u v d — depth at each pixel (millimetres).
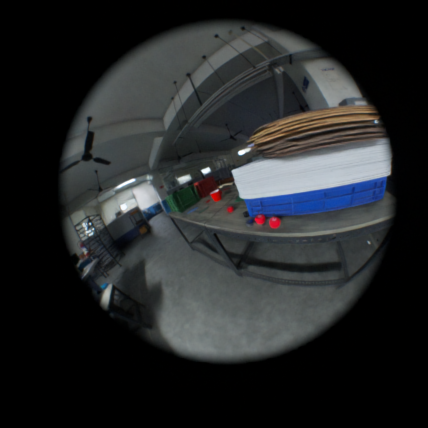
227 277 674
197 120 1009
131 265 871
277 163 202
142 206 4922
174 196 791
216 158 7856
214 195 752
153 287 523
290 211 269
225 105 2044
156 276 722
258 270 646
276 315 185
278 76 764
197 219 558
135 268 811
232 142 6928
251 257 831
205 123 2768
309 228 179
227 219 432
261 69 299
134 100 530
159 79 479
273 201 294
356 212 85
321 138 88
